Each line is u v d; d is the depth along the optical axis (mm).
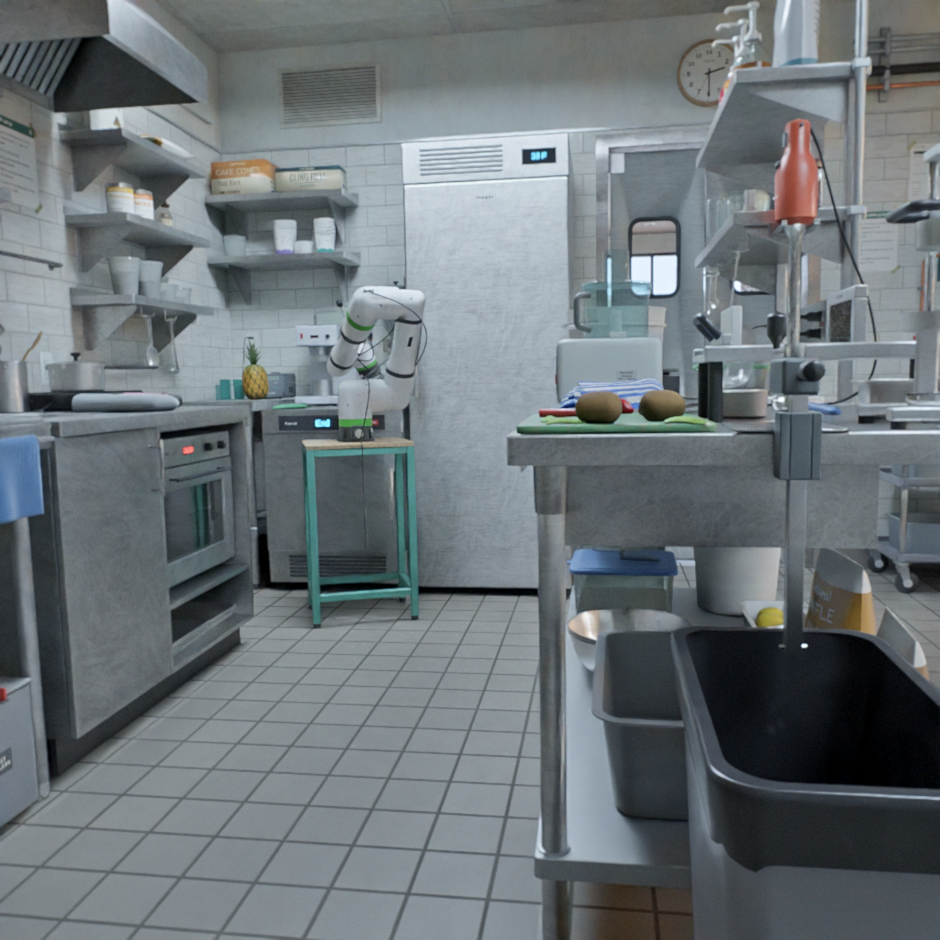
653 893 1631
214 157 4446
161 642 2557
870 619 1697
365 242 4476
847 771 1190
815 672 1196
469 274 3725
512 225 3674
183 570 2793
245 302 4610
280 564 4022
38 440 1875
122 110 3331
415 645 3184
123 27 2511
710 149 2566
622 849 1327
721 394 1399
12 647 2142
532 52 4246
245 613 3229
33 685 2005
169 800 2031
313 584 3395
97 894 1660
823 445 1149
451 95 4328
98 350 3416
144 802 2024
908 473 3722
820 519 1313
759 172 2751
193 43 4225
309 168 4252
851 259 1949
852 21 4017
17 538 1962
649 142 4204
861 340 1356
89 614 2198
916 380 1293
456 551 3877
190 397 4181
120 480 2342
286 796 2040
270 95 4465
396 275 4471
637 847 1332
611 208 4335
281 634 3356
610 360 2029
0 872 1742
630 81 4194
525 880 1679
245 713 2559
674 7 4026
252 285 4593
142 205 3342
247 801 2020
